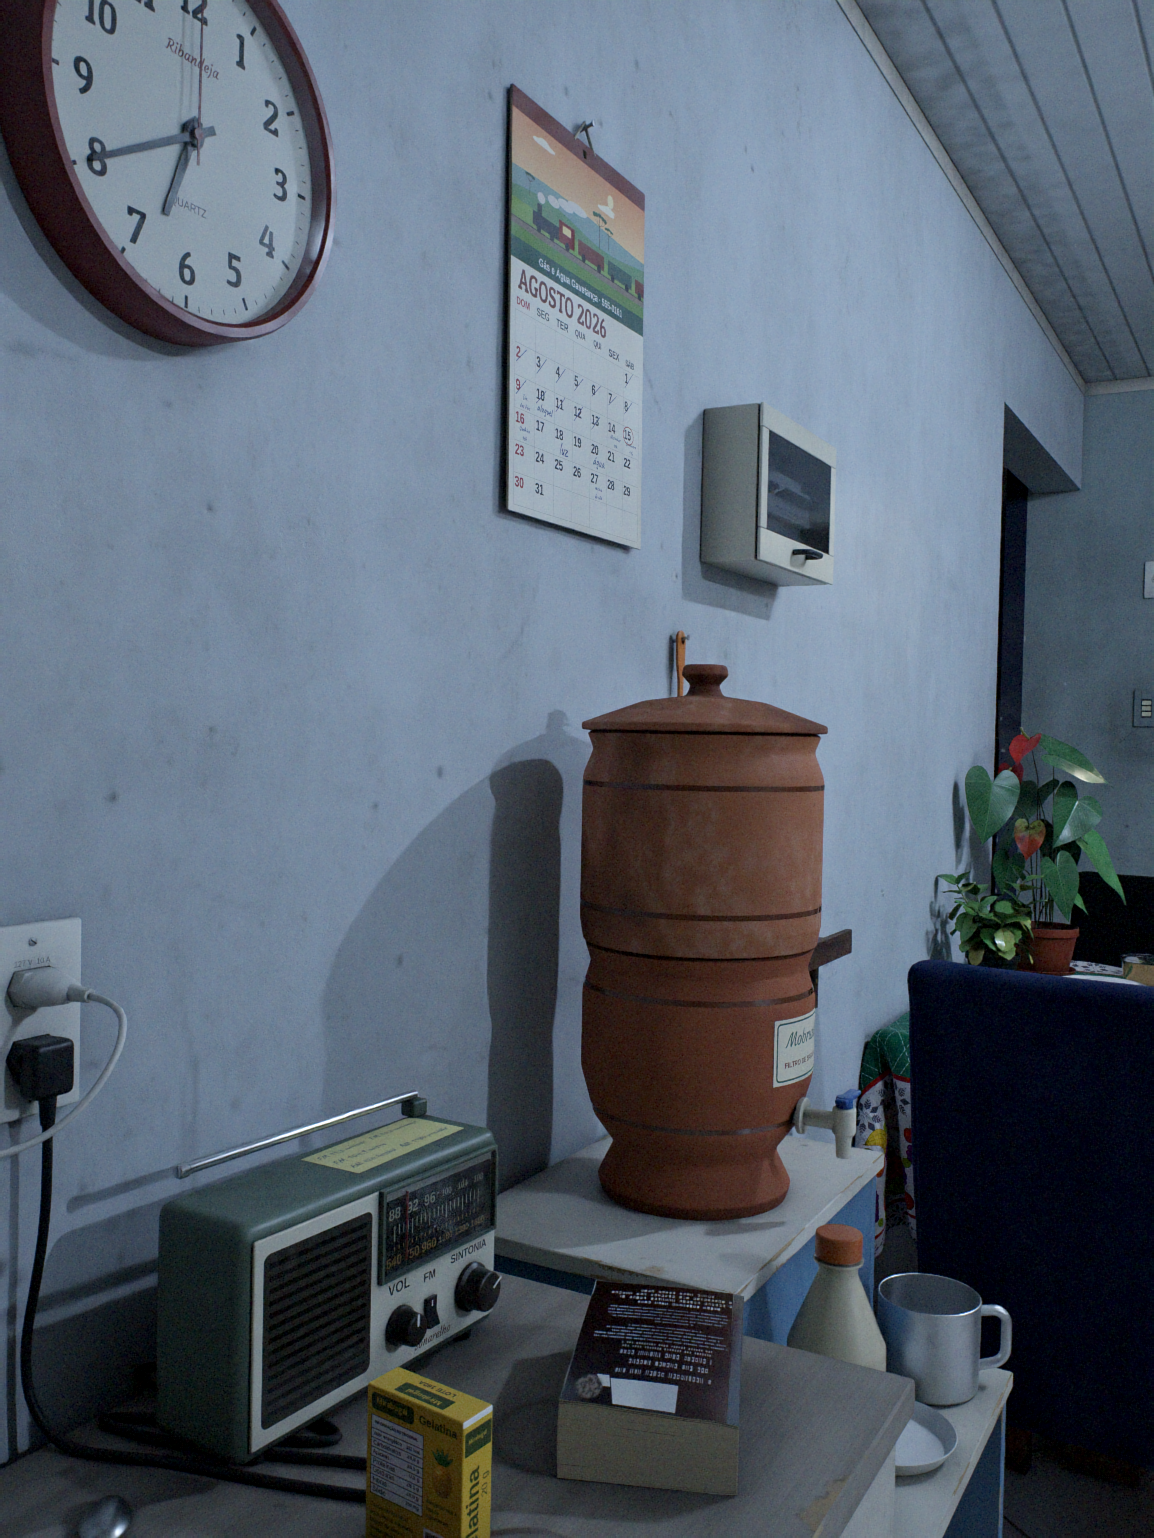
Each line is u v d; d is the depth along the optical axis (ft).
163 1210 2.603
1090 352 13.006
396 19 3.555
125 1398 2.866
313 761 3.347
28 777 2.602
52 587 2.639
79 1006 2.695
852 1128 3.924
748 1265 3.579
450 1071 3.930
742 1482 2.532
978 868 10.230
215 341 2.884
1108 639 14.029
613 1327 2.842
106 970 2.786
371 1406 2.297
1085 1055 5.855
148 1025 2.892
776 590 6.200
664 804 3.815
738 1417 2.512
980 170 8.942
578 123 4.435
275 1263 2.535
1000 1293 6.244
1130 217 9.680
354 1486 2.491
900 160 7.794
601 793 3.968
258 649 3.160
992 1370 4.378
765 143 5.915
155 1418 2.692
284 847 3.261
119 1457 2.549
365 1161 2.878
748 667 5.920
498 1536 2.345
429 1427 2.218
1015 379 10.925
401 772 3.674
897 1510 3.567
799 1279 3.887
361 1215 2.738
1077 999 5.850
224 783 3.074
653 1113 3.876
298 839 3.306
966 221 9.272
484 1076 4.095
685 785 3.795
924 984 6.240
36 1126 2.643
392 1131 3.100
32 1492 2.449
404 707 3.677
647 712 3.924
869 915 7.689
